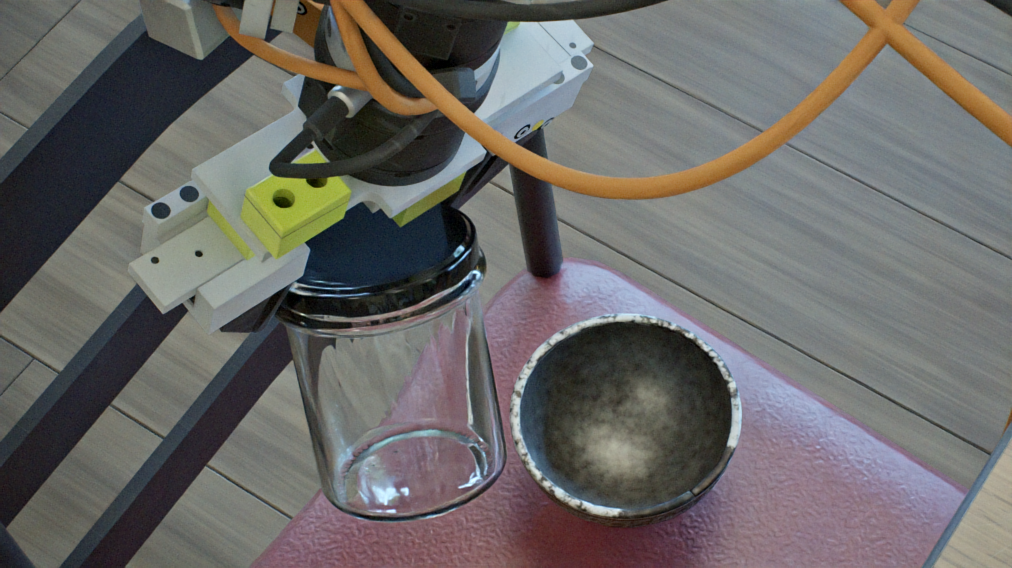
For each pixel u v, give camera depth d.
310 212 0.668
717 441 1.086
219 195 0.684
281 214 0.664
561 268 1.191
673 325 1.094
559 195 1.793
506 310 1.176
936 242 1.762
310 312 0.763
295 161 0.675
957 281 1.741
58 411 0.878
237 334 1.724
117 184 1.807
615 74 1.863
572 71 0.759
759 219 1.777
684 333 1.091
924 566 0.809
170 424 1.679
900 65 1.864
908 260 1.753
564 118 1.837
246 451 1.665
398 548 1.093
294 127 0.704
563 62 0.760
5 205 0.807
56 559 1.618
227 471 1.656
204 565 1.613
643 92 1.852
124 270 1.759
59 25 1.902
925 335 1.714
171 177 1.810
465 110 0.541
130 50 0.834
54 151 0.820
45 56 1.883
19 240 0.827
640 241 1.767
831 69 1.862
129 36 0.834
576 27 0.781
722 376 1.077
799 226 1.773
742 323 1.722
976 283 1.740
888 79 1.855
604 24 1.893
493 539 1.094
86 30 1.898
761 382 1.149
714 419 1.094
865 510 1.101
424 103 0.619
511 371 1.150
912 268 1.749
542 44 0.773
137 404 1.690
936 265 1.750
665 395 1.116
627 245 1.765
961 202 1.784
